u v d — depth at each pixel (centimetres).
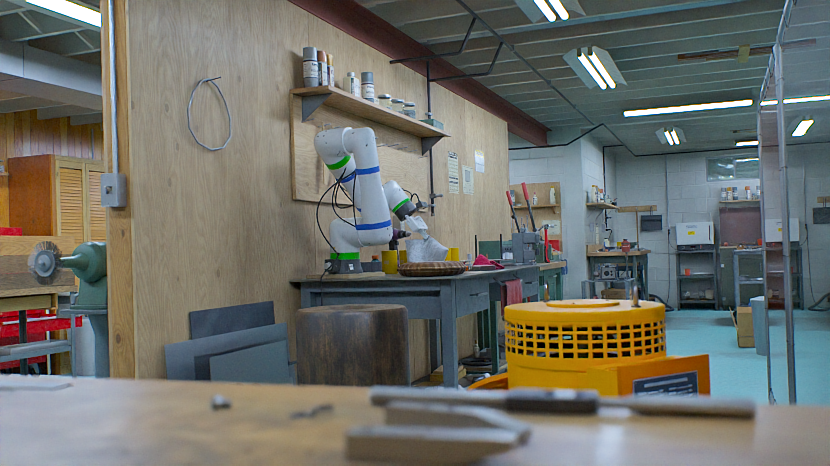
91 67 528.6
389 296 338.7
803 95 205.7
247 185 316.9
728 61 620.4
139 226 256.9
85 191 716.2
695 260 1151.1
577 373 159.7
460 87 606.9
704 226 1103.9
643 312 161.6
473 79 618.5
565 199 902.5
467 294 343.2
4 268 429.5
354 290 339.4
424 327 498.9
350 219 346.6
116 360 257.1
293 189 349.6
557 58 589.0
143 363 256.3
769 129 339.2
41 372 670.4
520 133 789.9
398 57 489.3
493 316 506.6
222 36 304.5
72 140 771.8
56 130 753.5
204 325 285.6
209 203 292.7
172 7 276.8
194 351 278.6
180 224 276.5
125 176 255.8
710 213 1144.1
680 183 1159.2
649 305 169.6
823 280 180.1
